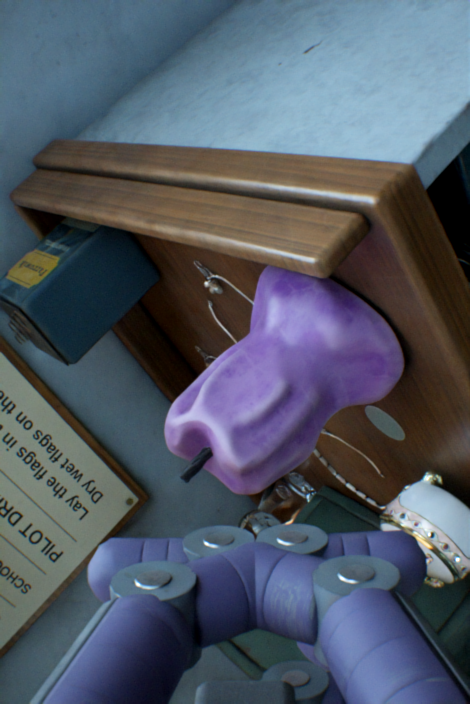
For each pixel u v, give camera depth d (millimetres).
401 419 519
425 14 502
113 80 687
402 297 401
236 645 689
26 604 747
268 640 676
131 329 740
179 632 184
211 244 423
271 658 662
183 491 835
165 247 587
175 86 640
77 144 621
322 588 191
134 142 595
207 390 424
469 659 622
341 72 501
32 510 728
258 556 209
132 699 157
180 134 560
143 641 173
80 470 748
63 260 590
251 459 410
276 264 385
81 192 560
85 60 668
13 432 700
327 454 690
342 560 204
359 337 424
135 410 779
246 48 621
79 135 676
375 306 429
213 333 660
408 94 437
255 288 527
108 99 689
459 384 427
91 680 157
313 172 401
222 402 420
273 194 415
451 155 401
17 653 766
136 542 222
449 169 551
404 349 442
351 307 425
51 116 664
